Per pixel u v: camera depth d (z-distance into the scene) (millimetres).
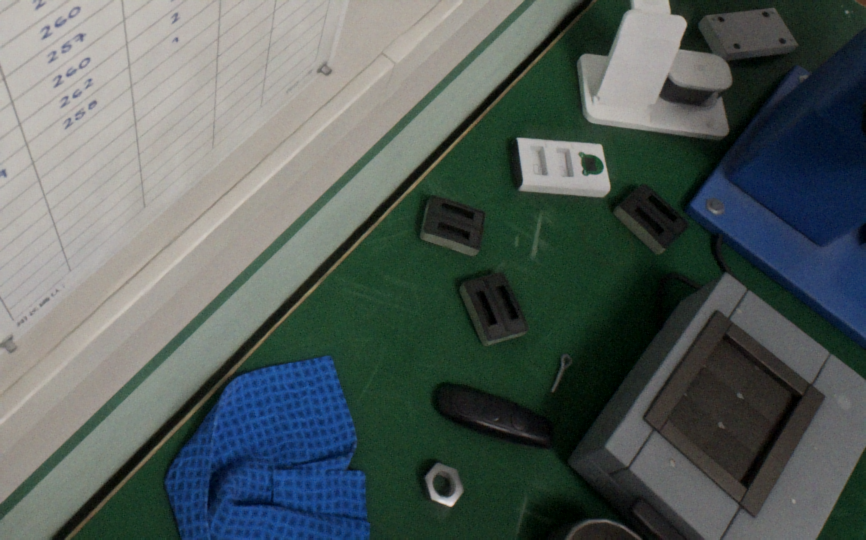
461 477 775
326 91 495
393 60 524
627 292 876
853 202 826
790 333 757
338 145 608
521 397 816
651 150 970
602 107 990
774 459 695
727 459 703
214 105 366
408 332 848
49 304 373
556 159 936
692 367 735
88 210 338
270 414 799
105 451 694
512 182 944
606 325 856
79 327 431
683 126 976
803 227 888
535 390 820
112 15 255
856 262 881
